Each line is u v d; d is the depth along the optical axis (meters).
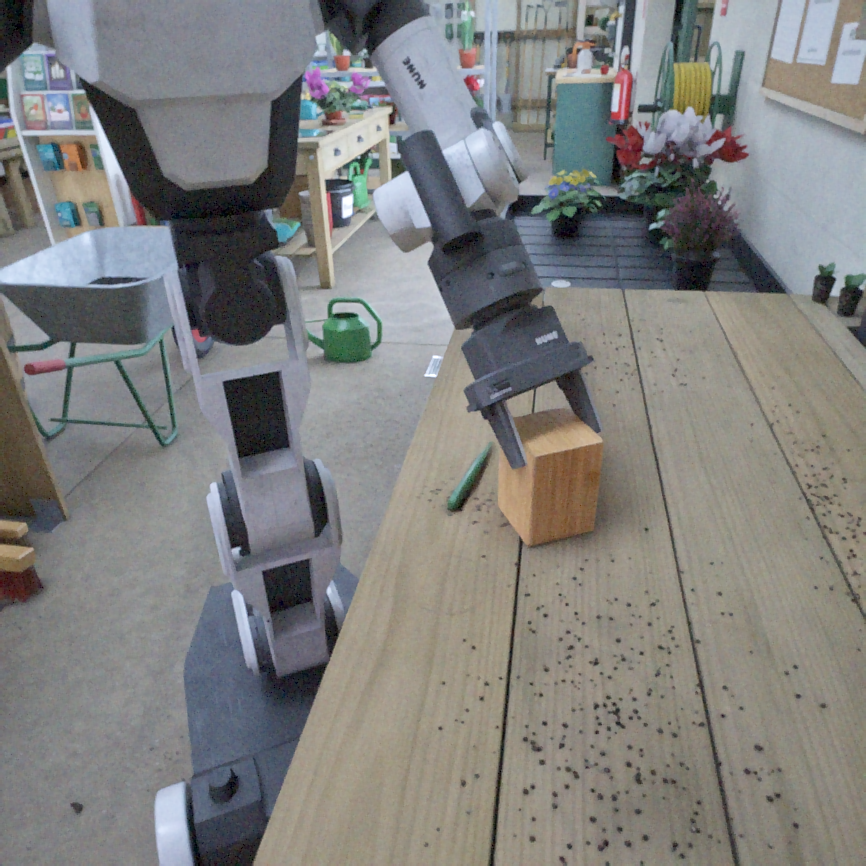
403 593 0.587
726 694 0.491
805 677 0.502
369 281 4.058
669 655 0.522
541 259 1.886
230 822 1.104
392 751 0.460
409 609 0.571
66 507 2.121
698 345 1.014
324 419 2.640
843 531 0.642
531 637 0.541
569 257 1.895
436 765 0.450
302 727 1.285
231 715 1.312
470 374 0.951
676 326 1.079
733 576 0.594
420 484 0.726
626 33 6.041
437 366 3.018
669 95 2.200
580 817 0.418
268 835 0.414
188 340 0.921
